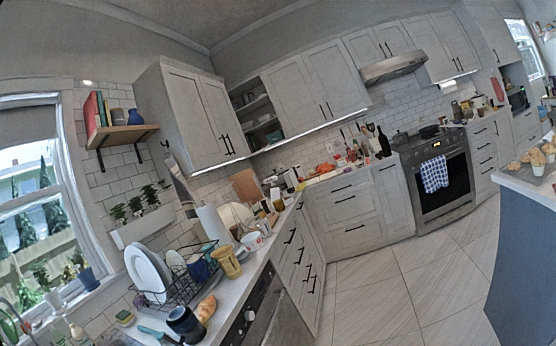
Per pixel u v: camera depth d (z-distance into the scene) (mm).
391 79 1960
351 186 1757
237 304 562
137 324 512
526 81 906
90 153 732
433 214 1528
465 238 1225
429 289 1034
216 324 473
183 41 1861
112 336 416
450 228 1479
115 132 761
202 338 410
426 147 1453
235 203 1537
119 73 1003
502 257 461
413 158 1505
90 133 694
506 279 399
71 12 496
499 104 1258
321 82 1895
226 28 2065
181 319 396
